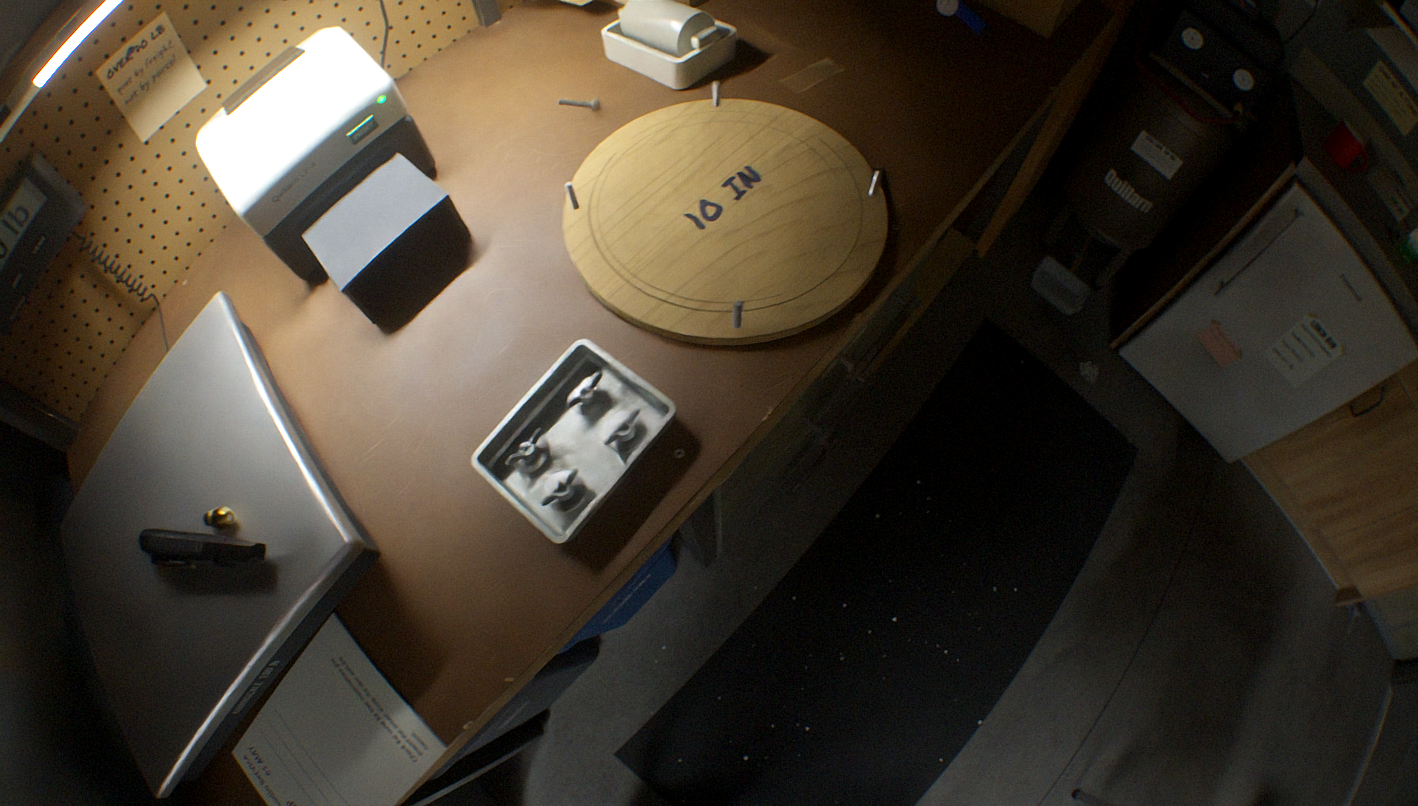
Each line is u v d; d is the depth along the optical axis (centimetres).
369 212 42.9
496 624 35.8
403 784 30.9
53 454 44.2
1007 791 99.2
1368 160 54.8
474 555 37.7
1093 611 113.9
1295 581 107.5
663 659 116.3
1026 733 104.3
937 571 120.7
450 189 51.0
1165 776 93.3
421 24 56.9
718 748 108.2
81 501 32.0
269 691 33.2
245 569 30.1
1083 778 97.6
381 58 56.1
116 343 45.3
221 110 38.4
